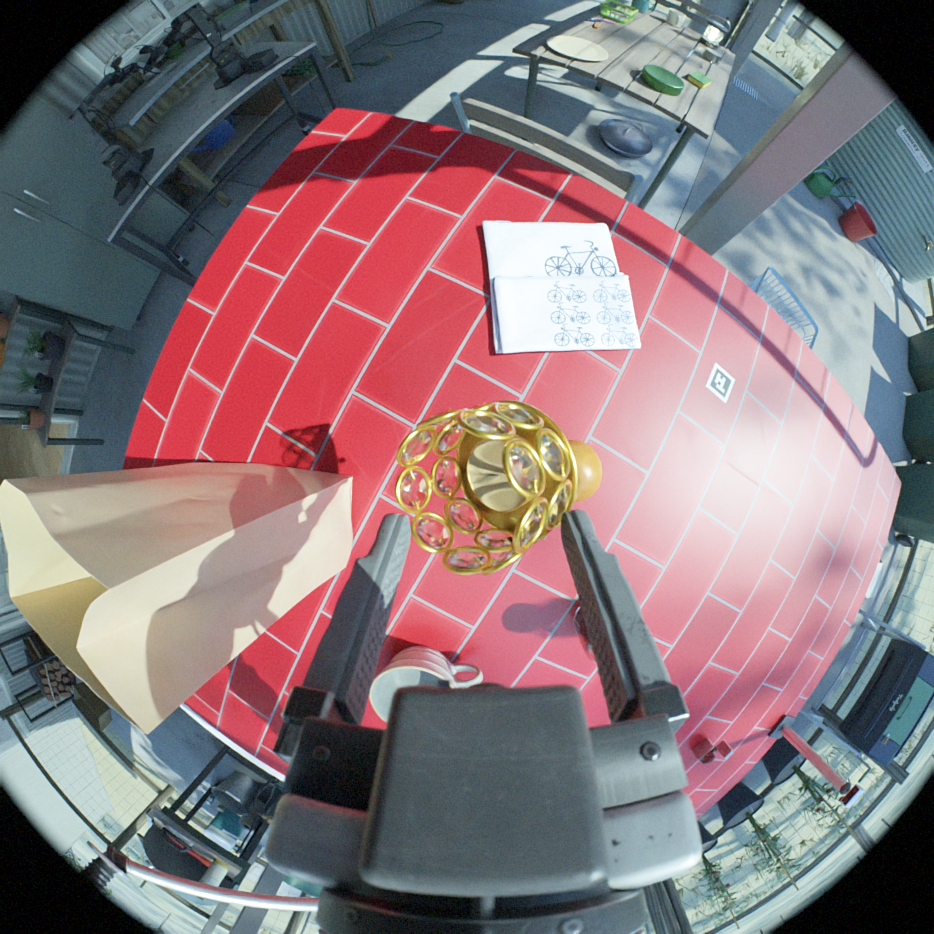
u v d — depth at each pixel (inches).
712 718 16.87
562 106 50.32
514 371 17.11
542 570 17.23
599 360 16.91
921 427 38.86
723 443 16.65
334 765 2.03
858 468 15.97
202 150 42.56
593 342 16.22
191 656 6.07
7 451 61.03
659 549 16.93
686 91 21.85
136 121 20.67
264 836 57.89
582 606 4.76
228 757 50.00
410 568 17.52
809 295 48.66
